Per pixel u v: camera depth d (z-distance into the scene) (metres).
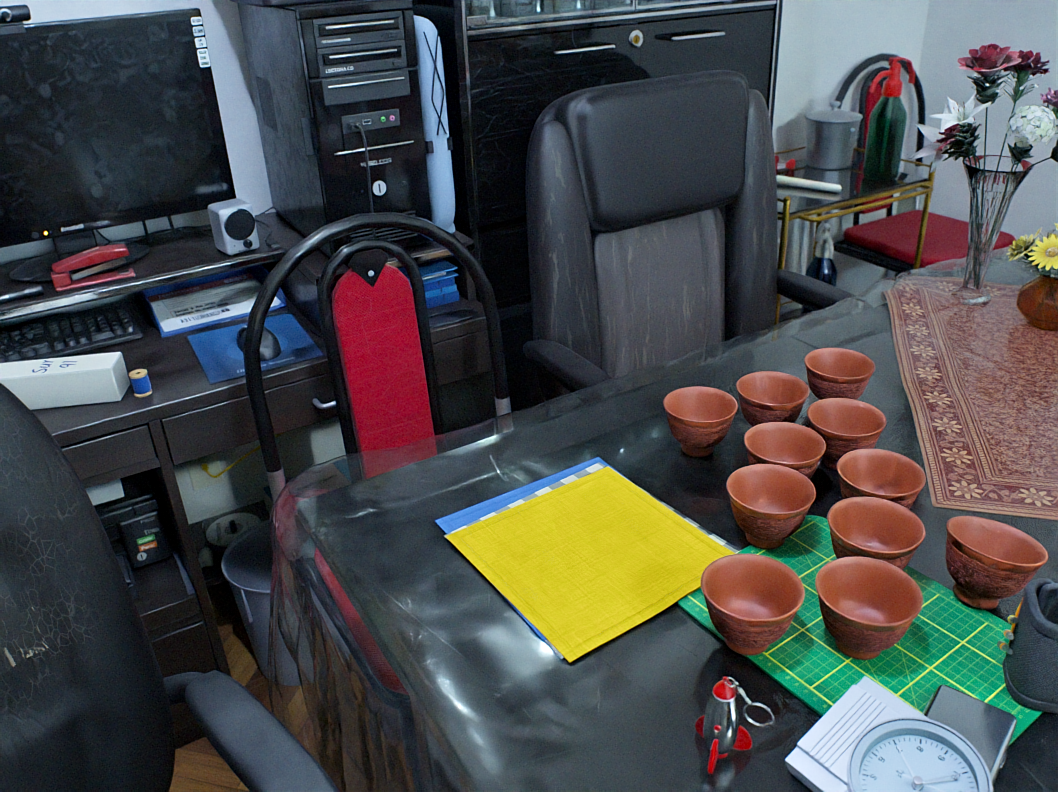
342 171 1.436
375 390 1.412
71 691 0.807
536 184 1.466
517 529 0.960
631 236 1.601
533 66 1.597
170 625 1.512
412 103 1.450
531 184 1.479
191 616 1.527
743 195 1.683
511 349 1.822
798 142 2.602
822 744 0.666
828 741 0.668
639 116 1.486
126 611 0.828
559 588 0.873
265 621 1.683
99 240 1.717
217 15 1.670
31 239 1.485
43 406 1.345
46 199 1.473
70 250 1.571
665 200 1.562
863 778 0.648
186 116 1.537
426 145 1.534
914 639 0.794
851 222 2.867
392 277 1.371
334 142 1.411
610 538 0.941
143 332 1.595
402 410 1.448
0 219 1.449
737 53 1.827
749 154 1.658
